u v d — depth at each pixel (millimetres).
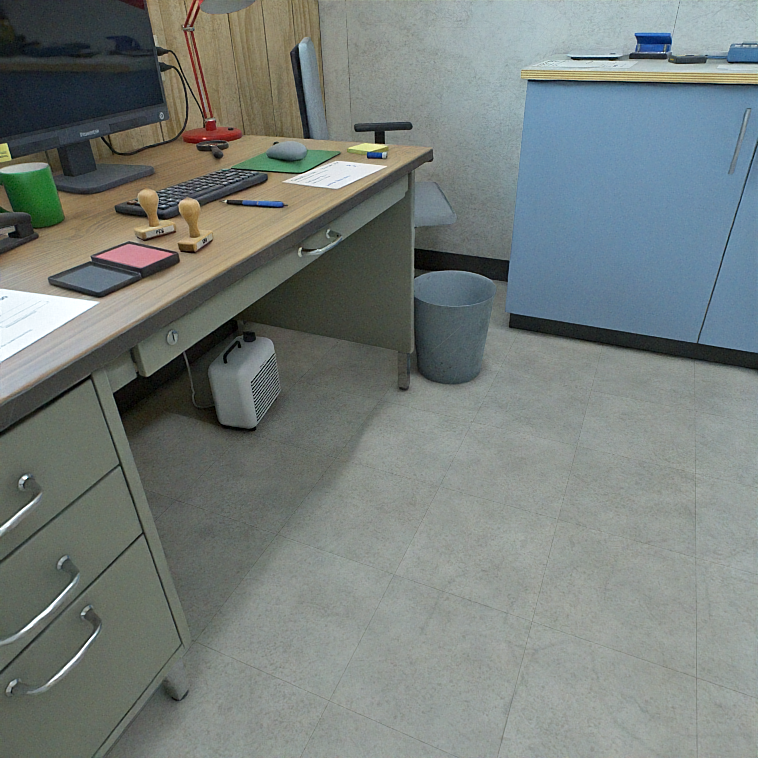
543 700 1068
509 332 2251
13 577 669
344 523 1442
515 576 1299
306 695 1085
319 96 2042
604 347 2139
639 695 1072
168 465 1639
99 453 749
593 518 1439
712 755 985
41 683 698
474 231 2600
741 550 1347
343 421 1794
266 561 1349
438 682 1101
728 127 1632
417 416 1808
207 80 1901
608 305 2018
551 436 1711
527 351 2127
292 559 1352
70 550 737
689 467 1587
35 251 937
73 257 910
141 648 903
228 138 1660
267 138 1690
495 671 1116
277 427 1776
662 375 1973
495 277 2666
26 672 712
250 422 1725
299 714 1057
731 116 1617
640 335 2092
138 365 801
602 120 1747
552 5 2070
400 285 1741
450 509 1474
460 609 1232
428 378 1977
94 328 706
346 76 2484
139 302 766
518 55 2190
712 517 1433
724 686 1083
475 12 2176
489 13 2159
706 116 1640
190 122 1870
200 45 1844
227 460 1652
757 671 1106
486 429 1746
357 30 2375
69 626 761
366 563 1338
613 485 1534
